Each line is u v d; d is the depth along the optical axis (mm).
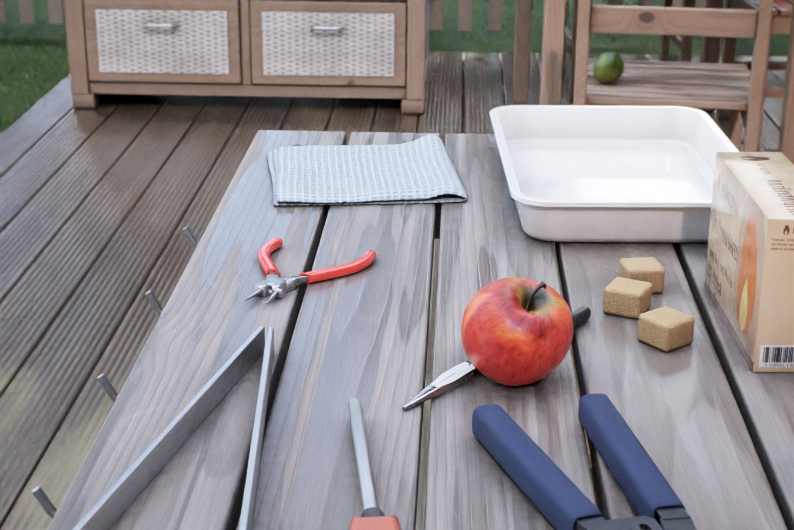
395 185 1272
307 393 883
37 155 4377
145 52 4840
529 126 1408
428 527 735
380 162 1339
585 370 918
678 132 1408
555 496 723
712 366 925
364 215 1210
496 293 871
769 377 910
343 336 967
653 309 1016
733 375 917
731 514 749
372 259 1095
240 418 850
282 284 1035
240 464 797
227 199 1249
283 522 738
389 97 4872
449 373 897
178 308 1012
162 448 788
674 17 3140
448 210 1224
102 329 3106
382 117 4840
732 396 884
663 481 737
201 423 843
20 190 4045
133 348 3010
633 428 841
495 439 792
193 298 1030
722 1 4805
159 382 896
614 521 698
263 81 4861
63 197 3990
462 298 1033
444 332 974
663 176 1313
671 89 3337
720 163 1005
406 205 1236
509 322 859
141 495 763
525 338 858
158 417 850
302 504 756
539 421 849
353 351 943
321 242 1146
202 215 3845
